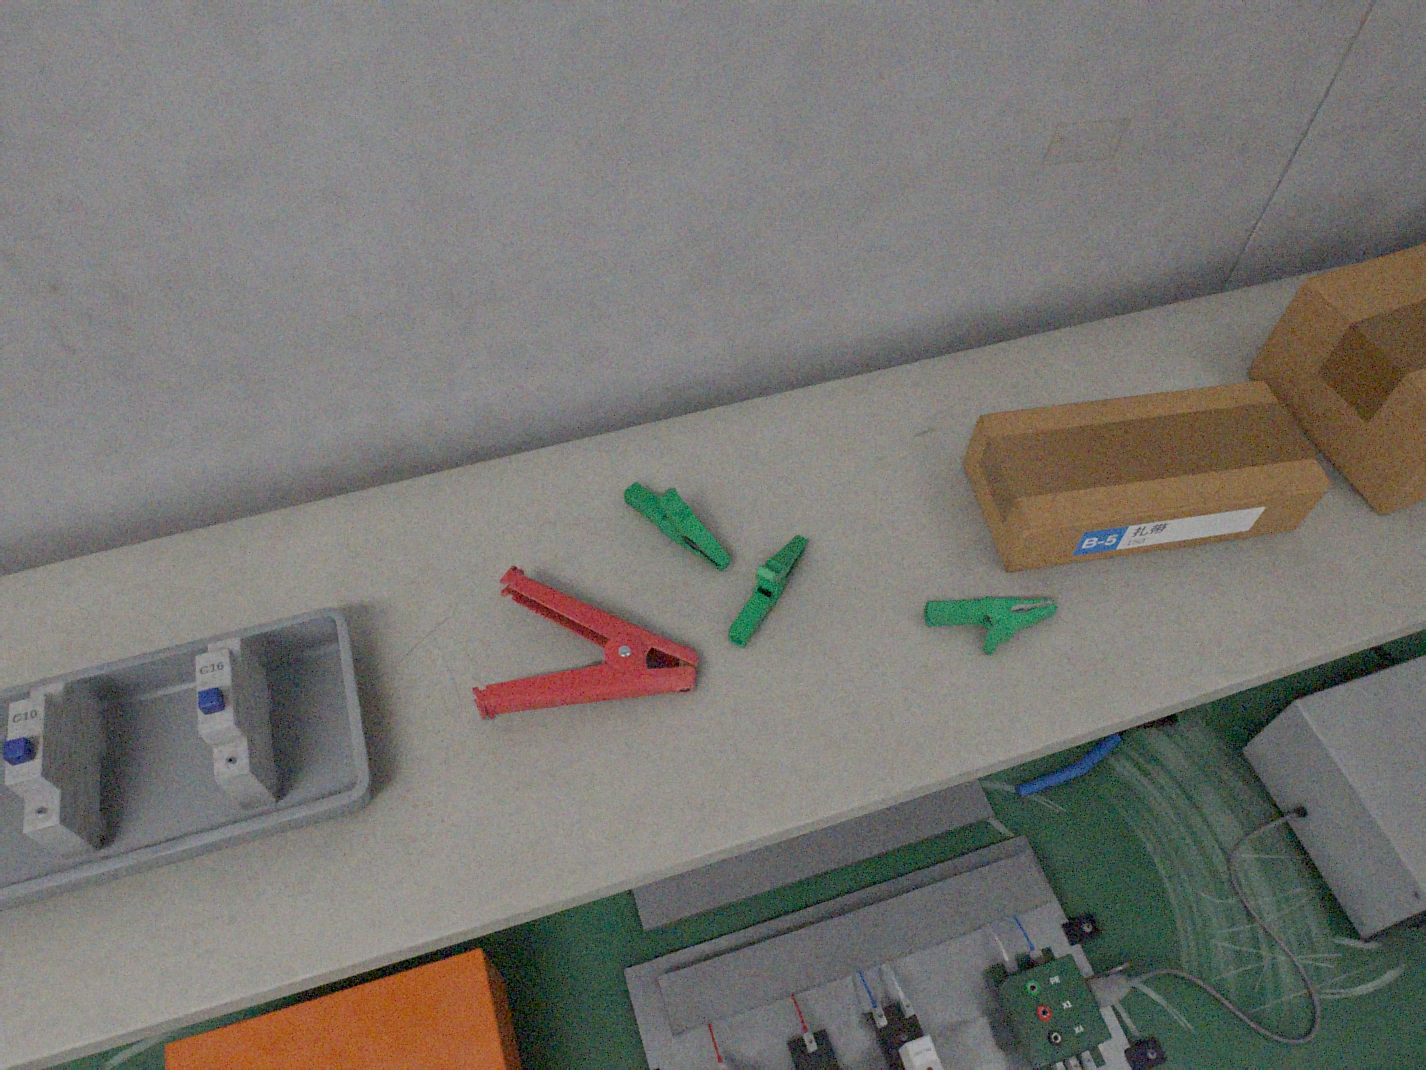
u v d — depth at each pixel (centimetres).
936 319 73.1
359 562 62.9
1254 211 74.5
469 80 48.4
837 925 87.3
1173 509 60.5
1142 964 89.9
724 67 52.1
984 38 55.5
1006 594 62.3
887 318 71.4
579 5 47.2
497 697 54.7
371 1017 75.5
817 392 71.7
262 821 50.4
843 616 61.3
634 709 57.5
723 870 93.5
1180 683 59.0
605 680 56.2
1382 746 89.3
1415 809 86.0
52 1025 47.5
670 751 56.1
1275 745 95.8
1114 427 63.6
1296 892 93.7
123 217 48.2
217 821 53.2
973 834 96.6
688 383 70.3
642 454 68.2
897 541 64.5
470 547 63.7
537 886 51.8
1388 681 93.1
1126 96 61.9
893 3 52.1
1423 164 76.3
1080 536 61.0
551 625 60.6
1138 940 91.1
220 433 60.7
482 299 59.0
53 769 48.6
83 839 49.9
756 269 63.9
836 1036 85.2
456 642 59.8
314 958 49.5
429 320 59.0
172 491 63.1
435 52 46.8
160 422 58.6
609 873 52.2
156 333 53.8
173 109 45.0
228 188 48.8
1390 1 62.2
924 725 57.3
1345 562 64.1
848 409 70.8
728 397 72.8
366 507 65.3
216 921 50.4
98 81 43.0
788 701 58.0
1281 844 96.3
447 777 55.0
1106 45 58.4
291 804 53.8
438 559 63.1
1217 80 63.1
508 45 47.6
